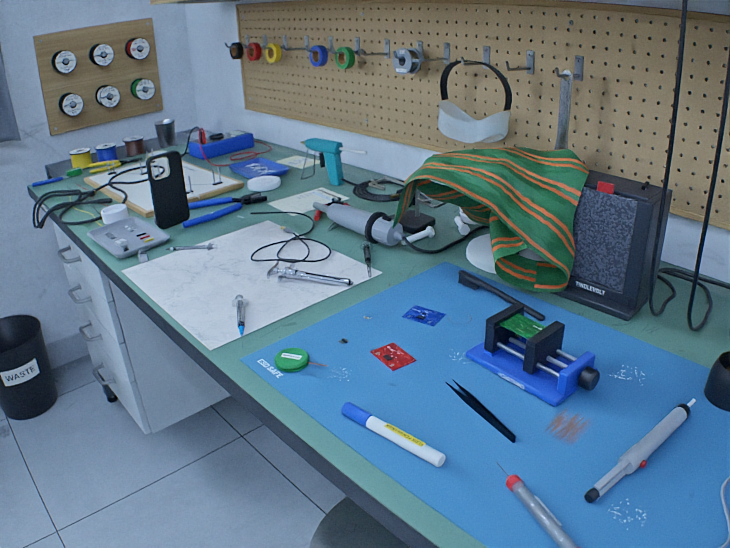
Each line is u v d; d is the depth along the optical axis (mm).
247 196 1280
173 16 1938
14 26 1581
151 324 1366
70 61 1682
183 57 2017
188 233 1134
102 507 1425
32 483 1485
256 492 1493
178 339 816
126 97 1903
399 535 518
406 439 581
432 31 1174
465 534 487
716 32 765
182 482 1521
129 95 1908
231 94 1891
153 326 1371
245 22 1672
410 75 1262
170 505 1444
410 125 1312
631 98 922
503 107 1109
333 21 1387
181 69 2028
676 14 798
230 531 1371
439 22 1153
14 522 1349
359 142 1486
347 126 1475
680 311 805
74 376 1964
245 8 1649
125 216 1212
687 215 895
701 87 812
